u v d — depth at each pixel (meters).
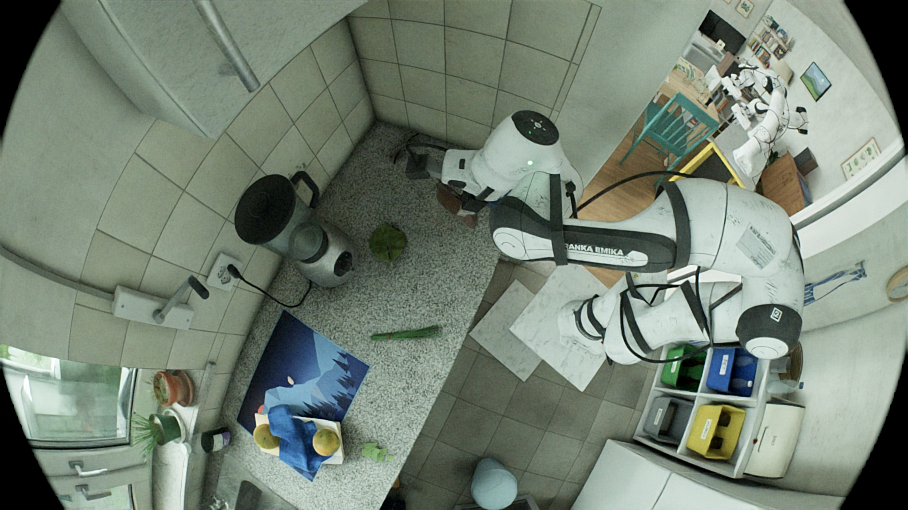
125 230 0.256
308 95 0.594
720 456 0.730
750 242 0.179
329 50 0.567
